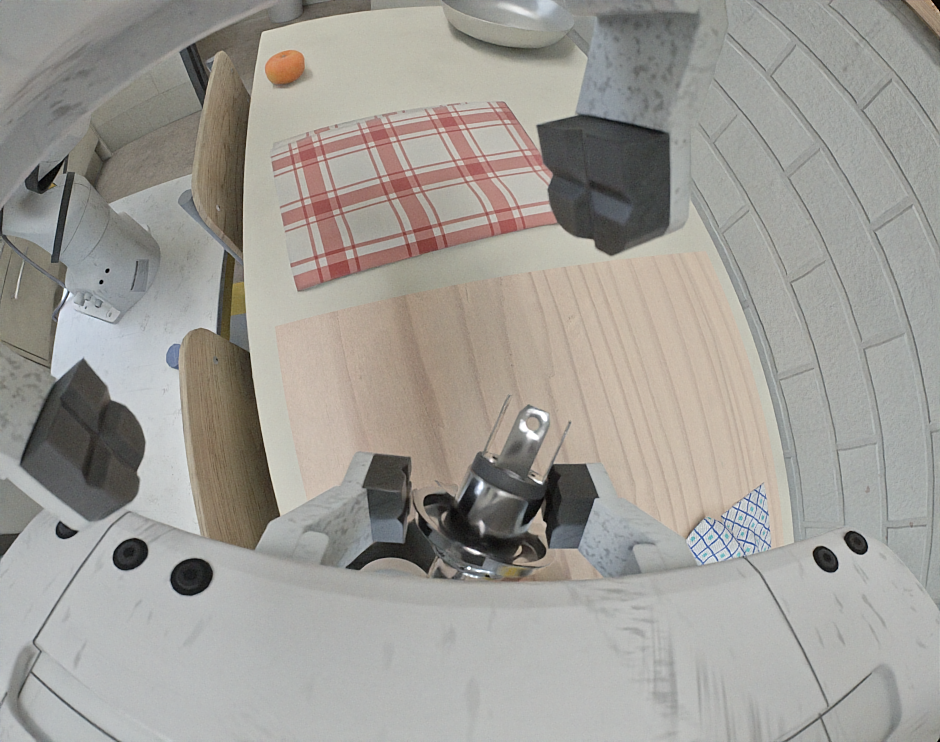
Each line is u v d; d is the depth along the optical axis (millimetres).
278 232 374
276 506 378
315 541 68
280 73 402
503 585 54
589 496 86
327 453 329
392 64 462
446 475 337
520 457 93
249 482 336
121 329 465
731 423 383
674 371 387
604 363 379
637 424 368
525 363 369
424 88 451
